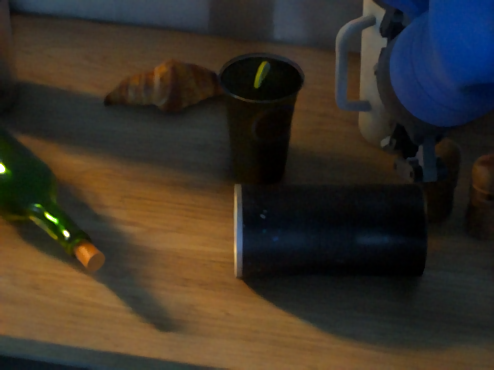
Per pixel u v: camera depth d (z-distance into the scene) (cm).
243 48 174.1
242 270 135.4
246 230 133.2
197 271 140.4
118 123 160.7
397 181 152.9
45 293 137.3
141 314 135.2
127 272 140.1
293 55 173.1
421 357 131.3
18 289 137.7
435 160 89.9
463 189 152.0
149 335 132.9
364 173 154.0
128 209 148.1
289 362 130.4
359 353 131.5
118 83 167.3
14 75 161.6
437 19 65.3
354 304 136.9
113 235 144.6
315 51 173.9
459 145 158.6
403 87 80.9
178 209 148.3
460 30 64.0
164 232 145.2
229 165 154.7
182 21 177.3
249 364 130.1
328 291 138.4
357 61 172.3
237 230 133.1
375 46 148.7
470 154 157.2
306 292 138.2
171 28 178.4
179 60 162.3
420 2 82.0
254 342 132.4
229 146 157.5
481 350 132.2
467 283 139.8
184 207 148.6
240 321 134.7
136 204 148.8
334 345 132.3
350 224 133.6
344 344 132.4
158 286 138.5
